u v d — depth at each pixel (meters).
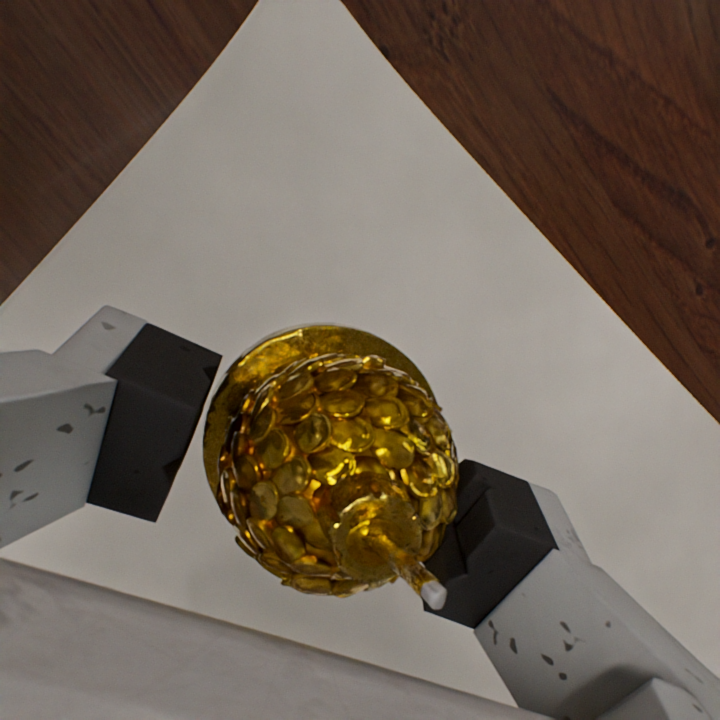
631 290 0.238
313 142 0.201
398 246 0.212
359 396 0.059
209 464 0.080
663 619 0.254
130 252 0.191
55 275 0.186
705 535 0.256
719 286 0.247
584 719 0.064
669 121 0.234
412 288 0.214
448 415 0.222
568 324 0.231
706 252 0.244
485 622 0.075
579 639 0.064
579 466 0.238
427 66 0.210
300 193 0.202
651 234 0.237
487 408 0.226
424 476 0.059
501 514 0.069
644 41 0.228
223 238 0.197
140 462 0.060
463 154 0.214
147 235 0.191
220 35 0.193
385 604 0.223
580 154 0.227
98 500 0.064
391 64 0.207
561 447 0.235
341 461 0.056
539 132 0.222
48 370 0.050
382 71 0.205
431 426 0.062
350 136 0.204
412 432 0.059
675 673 0.056
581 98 0.225
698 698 0.055
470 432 0.225
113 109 0.187
